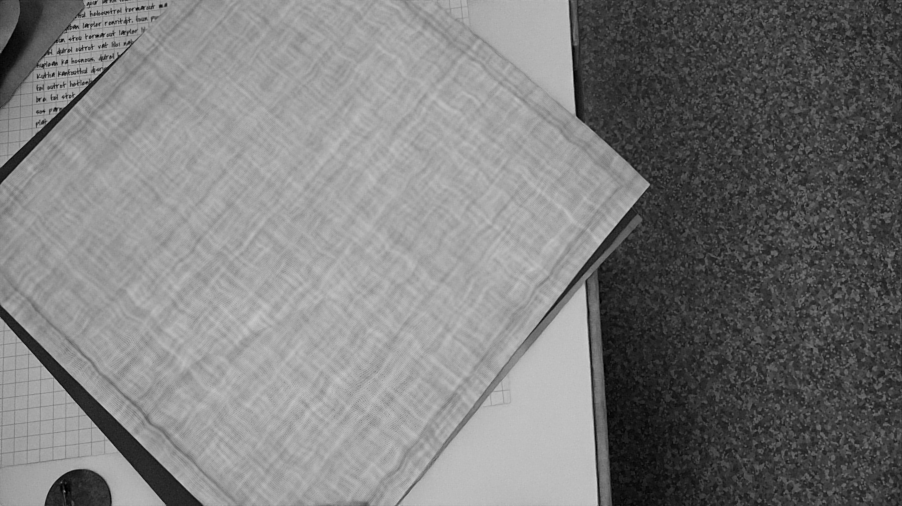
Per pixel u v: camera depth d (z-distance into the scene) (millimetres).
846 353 1219
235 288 612
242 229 622
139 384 598
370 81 646
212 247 619
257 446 587
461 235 618
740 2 1343
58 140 639
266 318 607
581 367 600
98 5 668
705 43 1329
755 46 1327
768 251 1254
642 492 1182
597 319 613
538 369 600
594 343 609
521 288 609
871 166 1280
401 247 617
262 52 652
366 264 614
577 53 668
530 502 580
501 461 587
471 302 607
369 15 658
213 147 636
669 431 1199
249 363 600
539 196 624
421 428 588
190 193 628
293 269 614
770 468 1186
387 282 611
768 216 1266
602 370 606
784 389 1210
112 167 634
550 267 612
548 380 598
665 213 1270
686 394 1210
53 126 643
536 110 639
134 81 649
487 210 622
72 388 599
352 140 635
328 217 623
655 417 1204
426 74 646
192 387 597
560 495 581
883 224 1260
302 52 652
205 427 591
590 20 1341
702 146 1292
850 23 1332
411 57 649
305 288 611
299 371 598
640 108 1307
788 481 1182
